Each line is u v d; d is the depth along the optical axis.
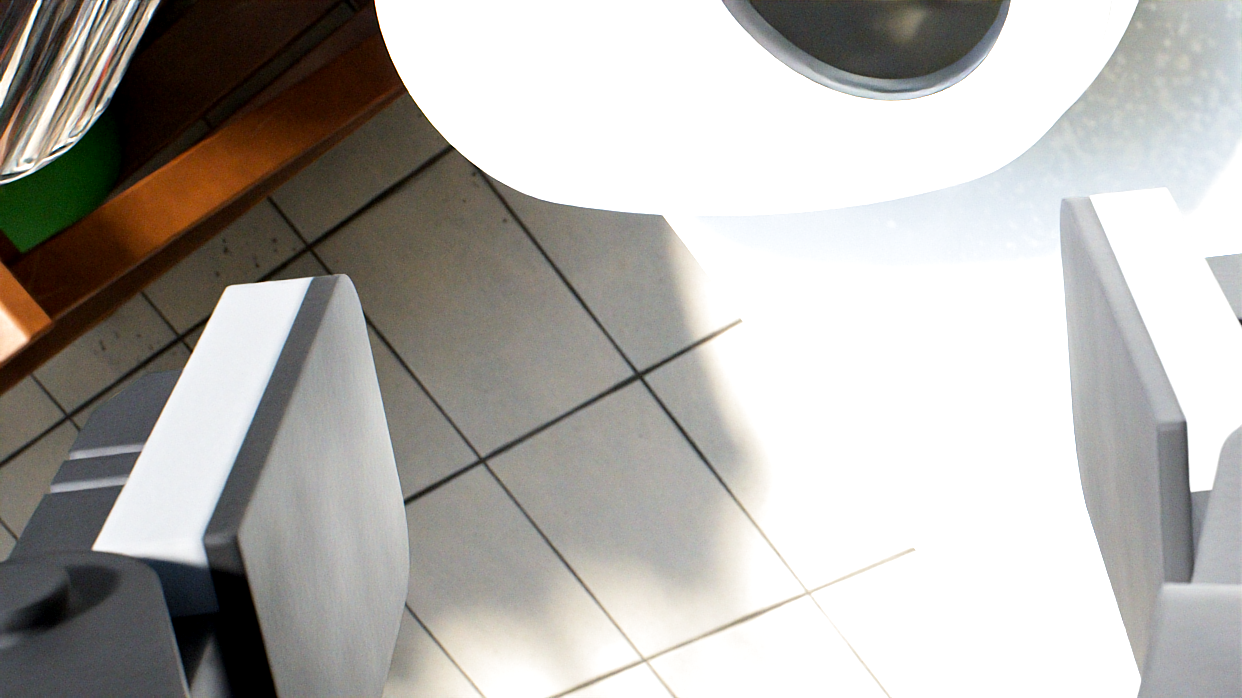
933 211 0.284
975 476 0.306
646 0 0.244
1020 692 1.614
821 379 0.308
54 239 1.099
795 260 0.298
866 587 1.618
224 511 0.109
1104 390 0.134
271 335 0.129
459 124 0.263
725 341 1.539
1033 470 0.301
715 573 1.676
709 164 0.253
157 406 0.130
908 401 0.304
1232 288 0.139
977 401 0.299
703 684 1.754
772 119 0.246
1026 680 0.325
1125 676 0.316
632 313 1.561
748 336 1.528
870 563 1.603
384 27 0.260
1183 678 0.081
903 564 1.590
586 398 1.628
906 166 0.240
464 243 1.590
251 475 0.113
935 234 0.286
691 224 0.302
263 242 1.677
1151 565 0.122
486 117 0.263
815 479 1.578
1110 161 0.269
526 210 1.547
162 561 0.107
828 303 0.300
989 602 0.319
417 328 1.660
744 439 1.585
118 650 0.096
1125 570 0.134
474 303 1.620
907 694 1.664
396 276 1.638
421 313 1.649
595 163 0.260
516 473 1.705
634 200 0.259
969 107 0.234
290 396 0.121
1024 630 0.319
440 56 0.261
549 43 0.253
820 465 1.568
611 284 1.553
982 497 0.308
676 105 0.250
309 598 0.120
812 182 0.246
